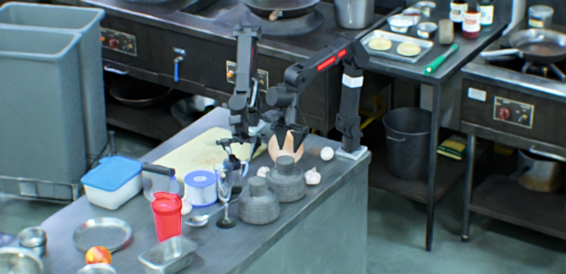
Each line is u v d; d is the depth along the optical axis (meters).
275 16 4.899
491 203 5.082
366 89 5.298
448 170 5.223
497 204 5.074
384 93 5.922
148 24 5.374
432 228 5.072
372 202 5.497
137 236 3.628
